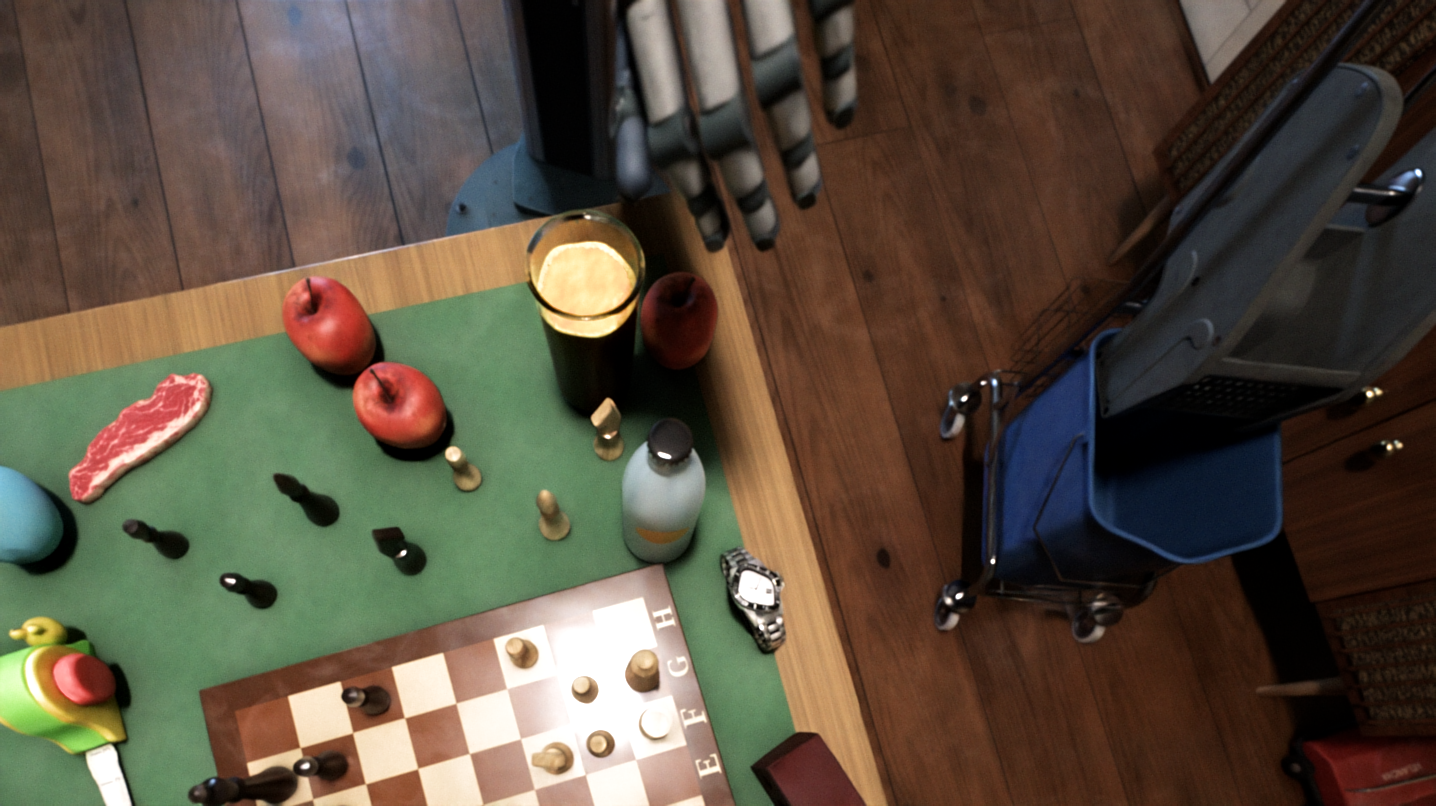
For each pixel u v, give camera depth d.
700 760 0.454
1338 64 0.611
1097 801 1.231
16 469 0.470
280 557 0.471
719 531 0.486
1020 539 1.026
